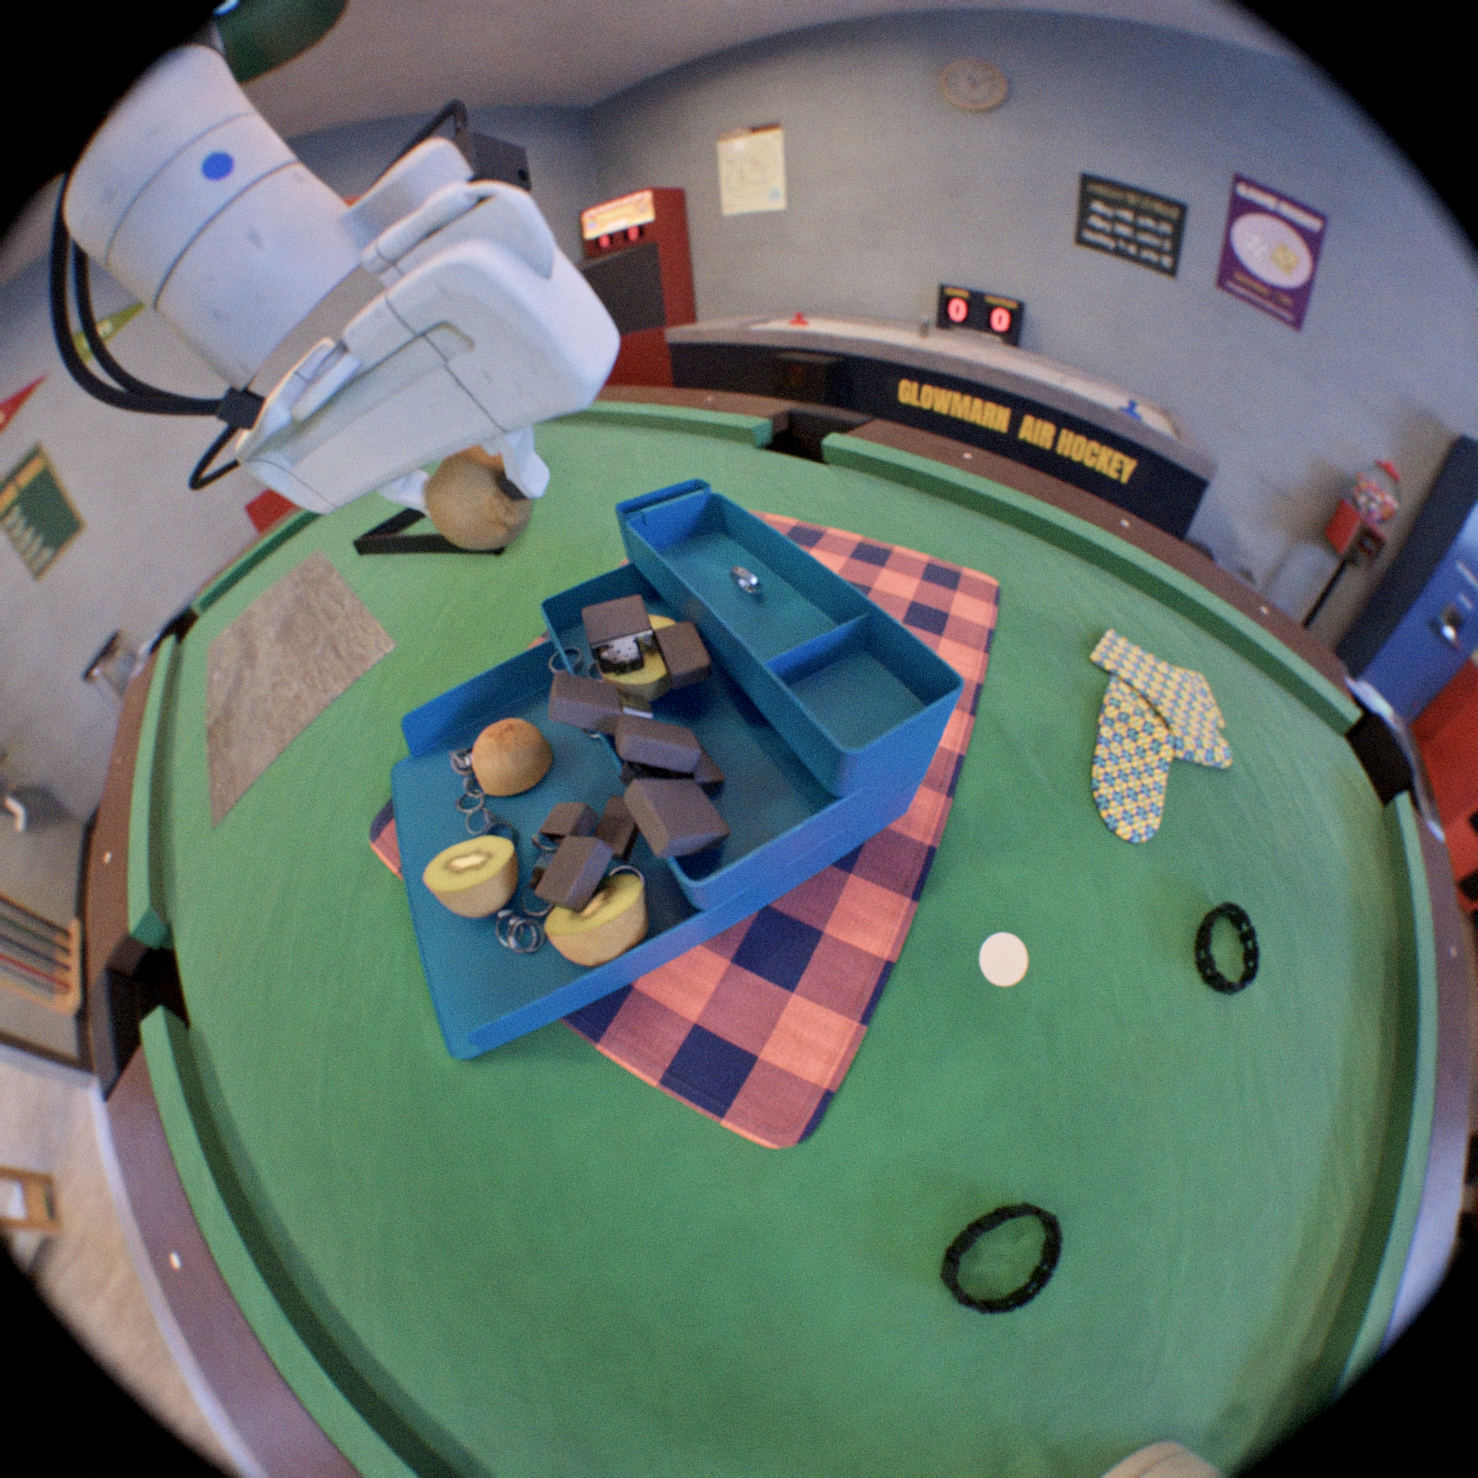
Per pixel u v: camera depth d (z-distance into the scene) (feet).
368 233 0.219
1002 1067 0.658
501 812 1.003
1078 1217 0.438
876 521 1.721
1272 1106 0.410
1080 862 0.875
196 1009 0.650
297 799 1.083
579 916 0.721
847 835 0.839
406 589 1.700
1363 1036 0.366
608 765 1.066
